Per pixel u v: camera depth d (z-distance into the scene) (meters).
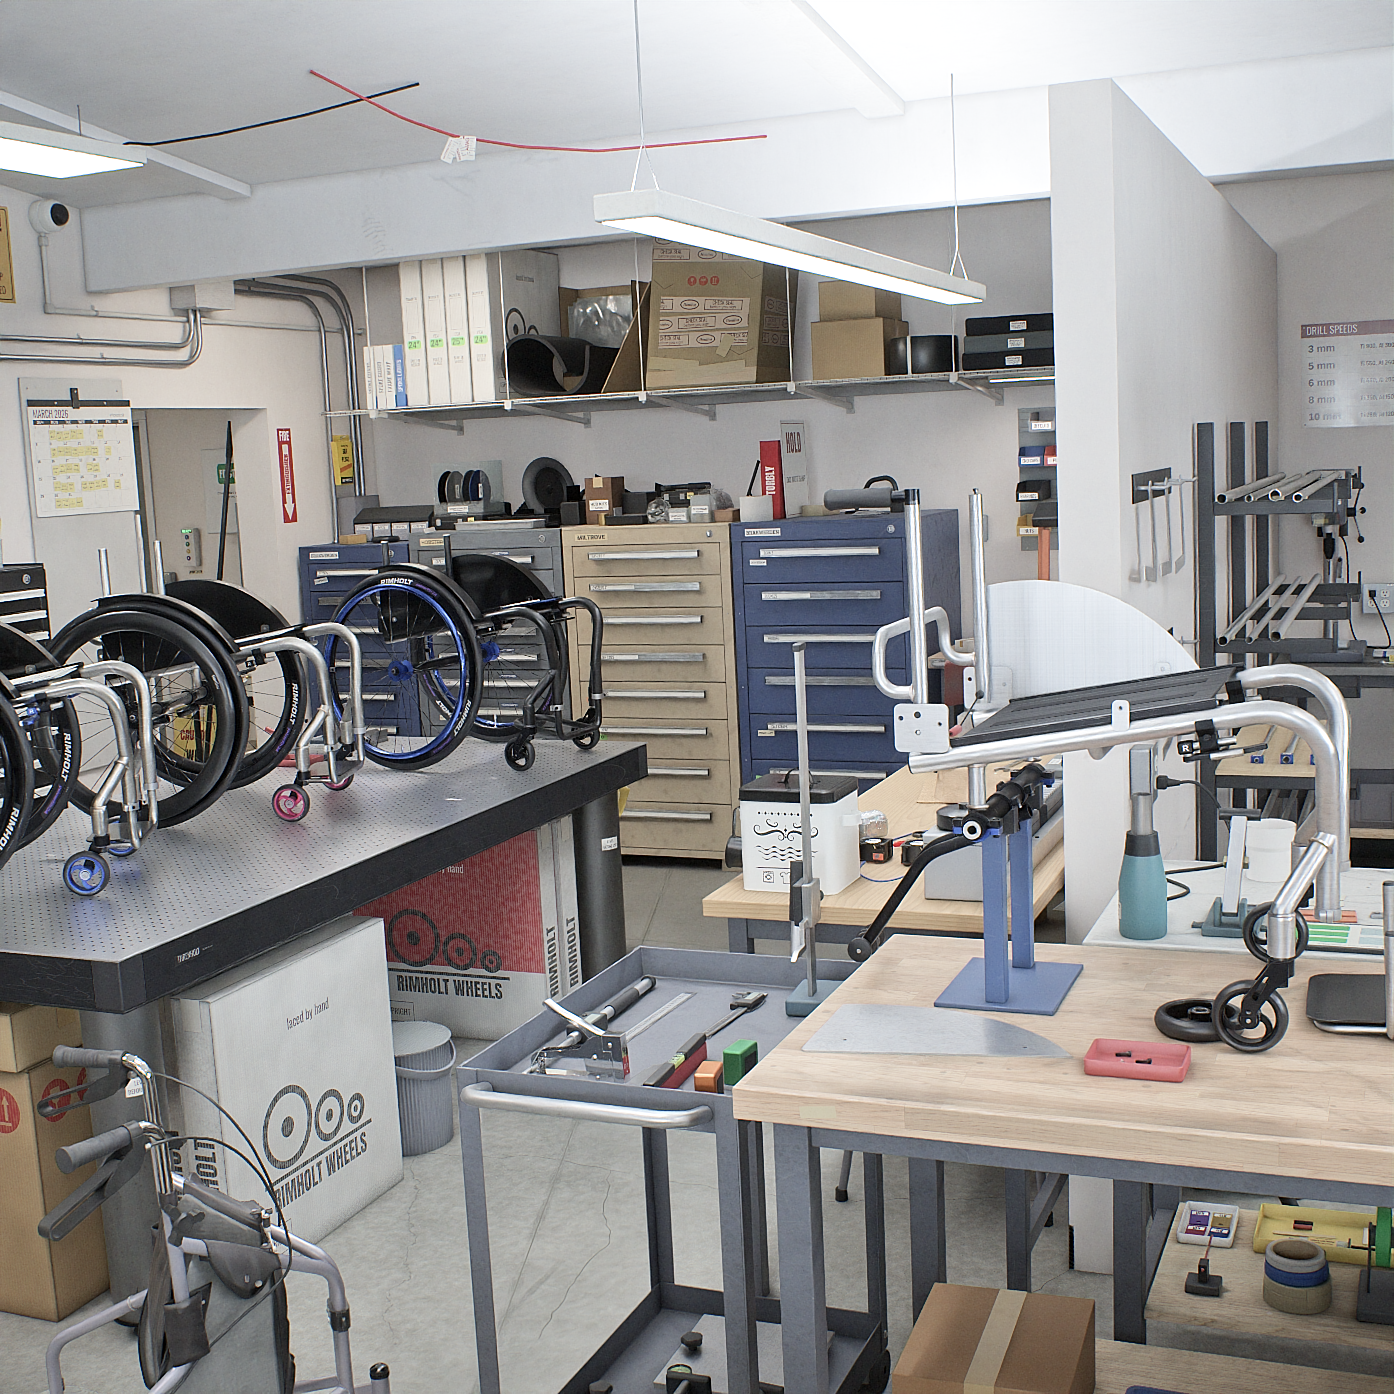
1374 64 4.809
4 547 6.267
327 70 5.021
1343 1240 3.222
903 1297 3.579
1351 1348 3.274
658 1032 2.883
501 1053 2.715
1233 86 4.961
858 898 3.415
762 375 7.022
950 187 5.316
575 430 8.050
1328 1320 2.940
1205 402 4.656
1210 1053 2.355
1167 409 3.987
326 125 5.556
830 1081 2.327
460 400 7.470
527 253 7.656
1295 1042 2.379
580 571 7.326
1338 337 6.733
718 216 3.267
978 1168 4.200
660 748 7.308
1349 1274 3.096
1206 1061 2.326
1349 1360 3.232
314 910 3.884
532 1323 3.545
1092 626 2.757
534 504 7.843
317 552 7.813
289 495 7.844
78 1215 2.439
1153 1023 2.488
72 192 6.337
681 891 7.009
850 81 5.018
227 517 8.685
